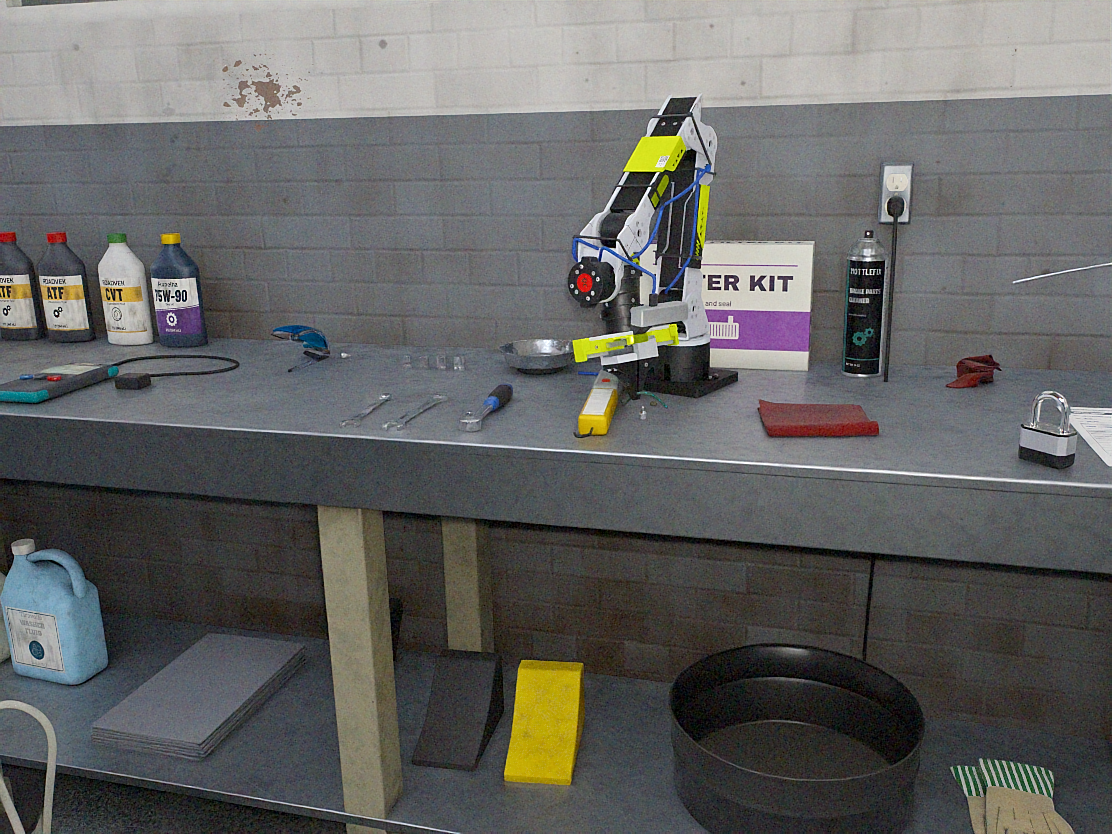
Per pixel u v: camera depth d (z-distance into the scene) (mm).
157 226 2241
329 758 1912
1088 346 1782
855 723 1911
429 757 1881
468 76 1961
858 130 1794
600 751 1910
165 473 1636
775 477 1357
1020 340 1810
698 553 2087
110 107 2196
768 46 1799
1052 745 1897
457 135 1998
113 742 1963
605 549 2143
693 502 1398
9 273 2235
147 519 2462
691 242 1652
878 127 1783
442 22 1948
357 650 1663
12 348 2200
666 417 1570
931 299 1833
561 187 1967
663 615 2146
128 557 2509
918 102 1756
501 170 1992
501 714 2024
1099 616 1897
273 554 2385
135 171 2220
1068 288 1767
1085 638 1915
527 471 1456
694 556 2091
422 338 2133
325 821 2083
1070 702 1954
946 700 2022
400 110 2017
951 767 1833
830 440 1439
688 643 2147
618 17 1856
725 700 1951
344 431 1542
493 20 1920
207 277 2239
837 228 1846
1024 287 1786
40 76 2223
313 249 2150
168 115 2162
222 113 2125
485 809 1759
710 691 1929
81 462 1677
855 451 1389
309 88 2058
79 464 1680
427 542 2260
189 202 2203
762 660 1956
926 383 1726
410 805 1774
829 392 1686
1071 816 1707
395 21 1973
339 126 2061
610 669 2215
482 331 2091
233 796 1820
